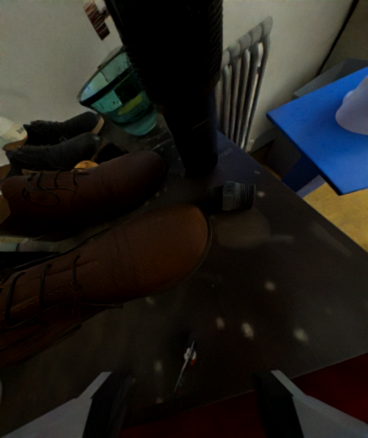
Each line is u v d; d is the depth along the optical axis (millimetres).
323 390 108
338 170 226
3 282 71
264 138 974
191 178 151
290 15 443
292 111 310
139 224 104
